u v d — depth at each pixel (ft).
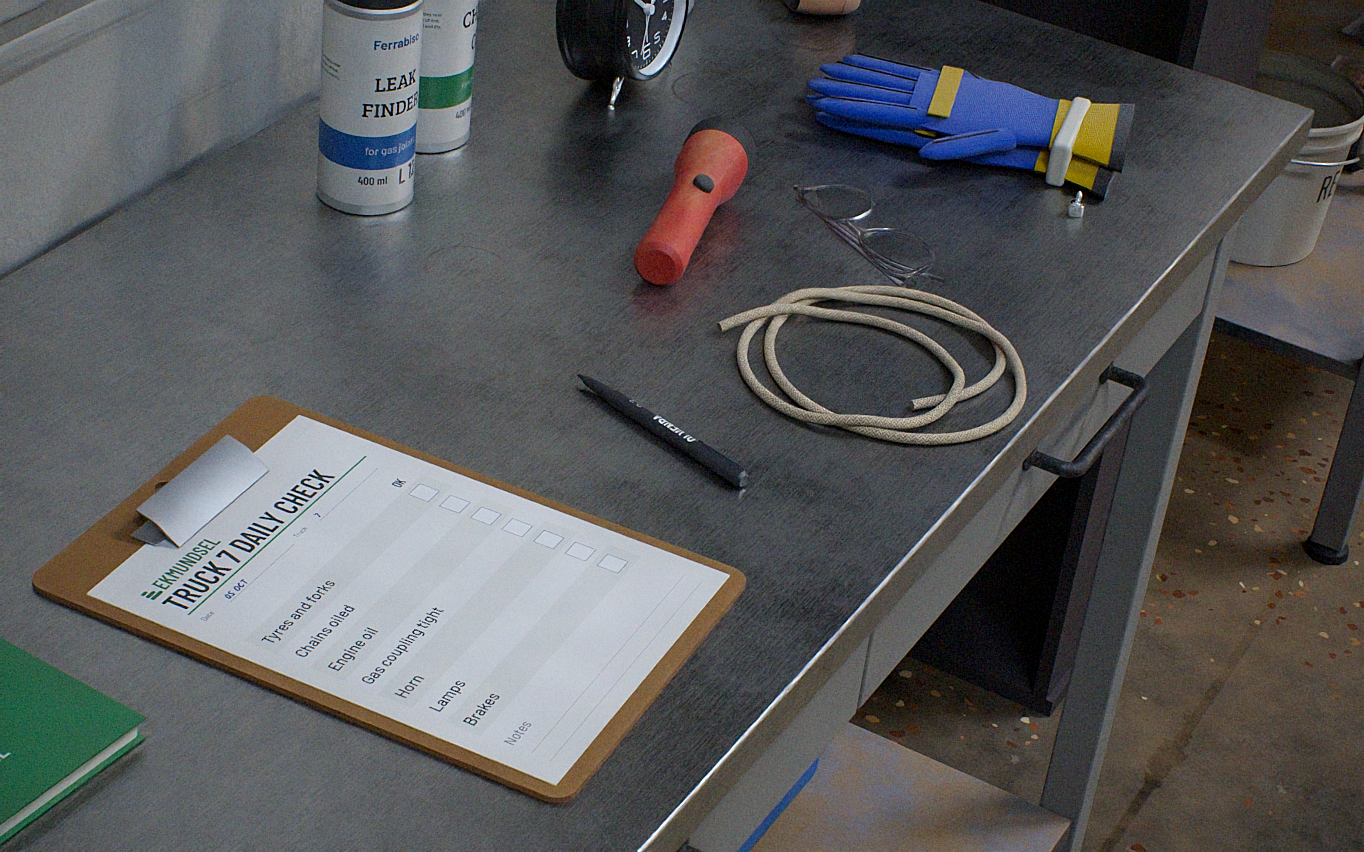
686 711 4.641
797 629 4.869
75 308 5.501
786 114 6.591
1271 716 9.606
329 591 4.788
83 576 4.750
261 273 5.696
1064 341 5.827
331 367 5.422
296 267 5.732
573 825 4.367
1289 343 10.141
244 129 6.306
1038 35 7.144
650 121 6.480
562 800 4.409
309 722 4.508
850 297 5.842
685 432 5.366
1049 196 6.383
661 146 6.378
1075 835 8.154
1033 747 9.314
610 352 5.586
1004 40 7.094
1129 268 6.132
